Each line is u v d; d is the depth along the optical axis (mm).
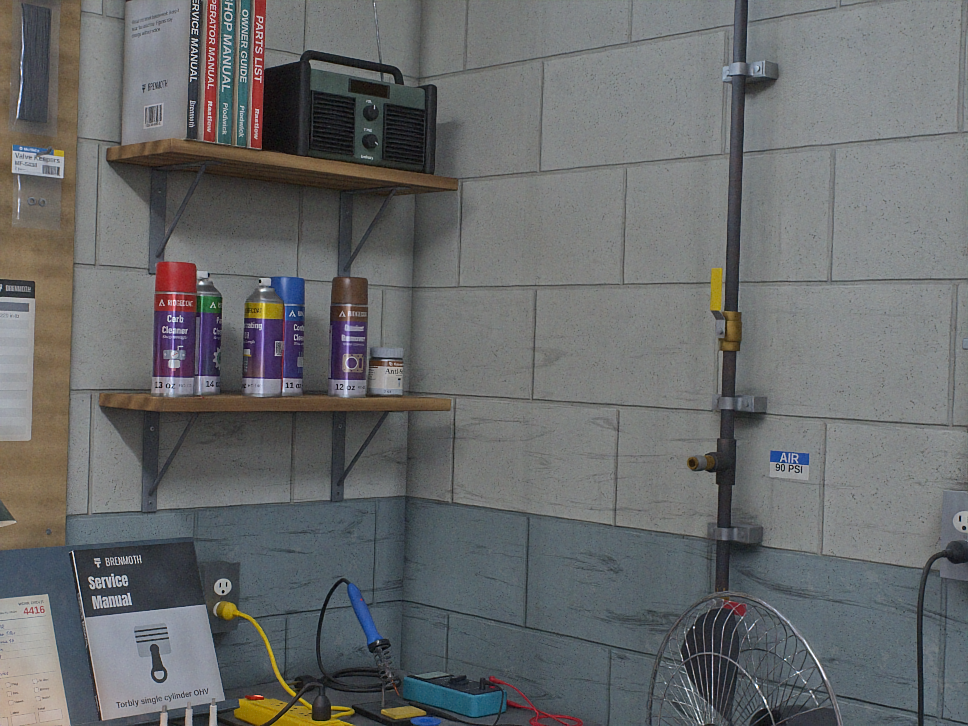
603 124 2525
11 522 1934
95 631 2251
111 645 2259
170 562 2384
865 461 2146
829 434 2190
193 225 2536
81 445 2402
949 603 2046
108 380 2433
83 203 2392
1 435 2288
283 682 2406
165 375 2316
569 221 2579
